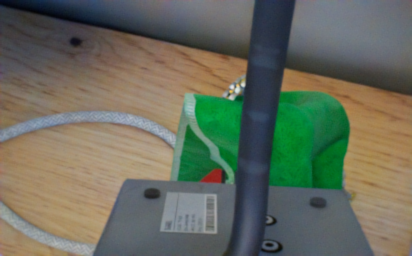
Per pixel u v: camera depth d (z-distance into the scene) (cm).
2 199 44.2
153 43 47.3
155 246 18.1
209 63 46.5
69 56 47.3
